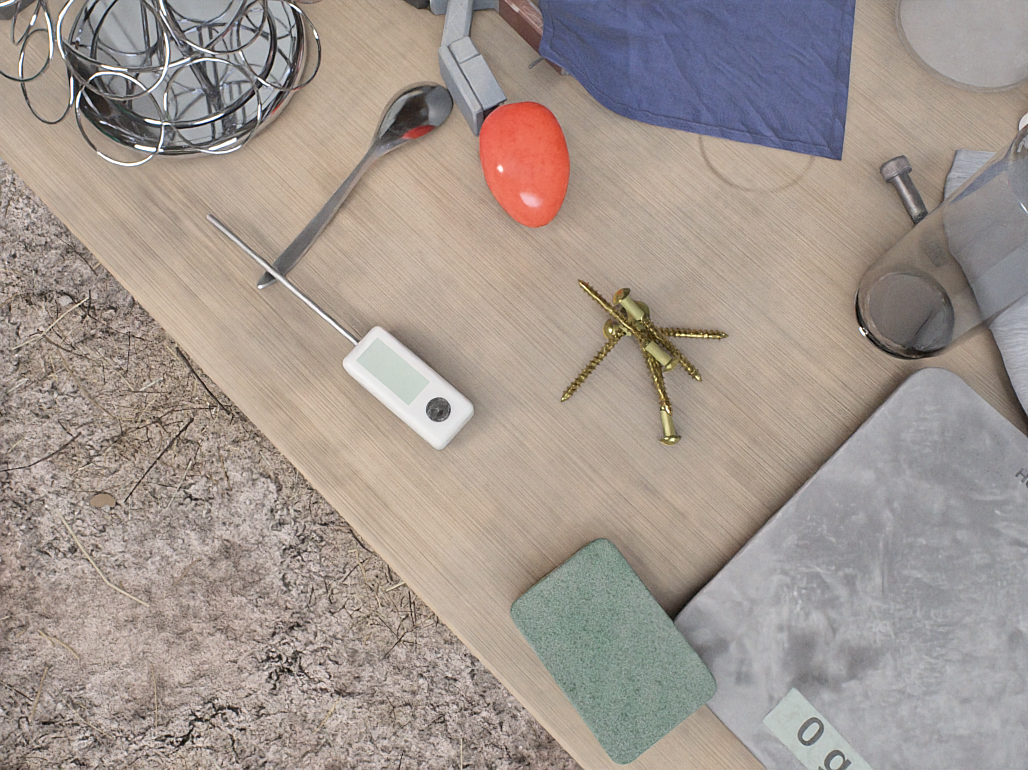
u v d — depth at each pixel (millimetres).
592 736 444
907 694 432
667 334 493
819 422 486
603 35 548
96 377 1386
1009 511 455
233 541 1318
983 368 494
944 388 472
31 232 1451
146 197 524
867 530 453
